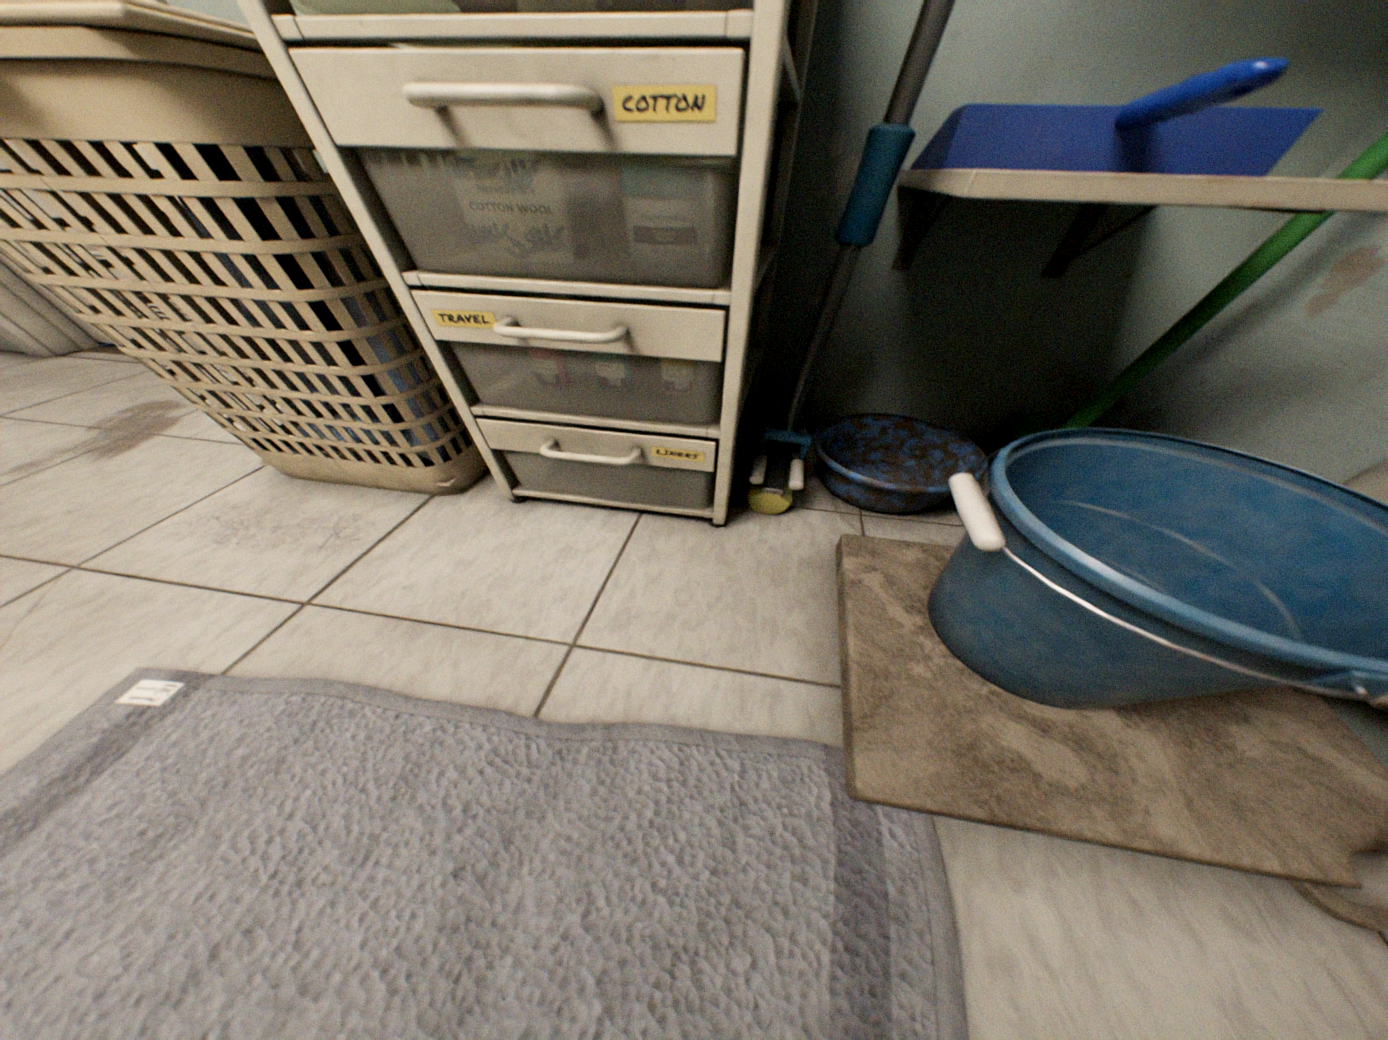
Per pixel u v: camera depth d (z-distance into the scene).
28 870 0.294
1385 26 0.388
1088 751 0.345
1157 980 0.271
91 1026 0.242
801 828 0.323
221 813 0.322
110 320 0.445
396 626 0.462
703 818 0.326
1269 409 0.473
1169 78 0.432
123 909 0.280
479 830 0.318
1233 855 0.294
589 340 0.355
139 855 0.302
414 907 0.284
